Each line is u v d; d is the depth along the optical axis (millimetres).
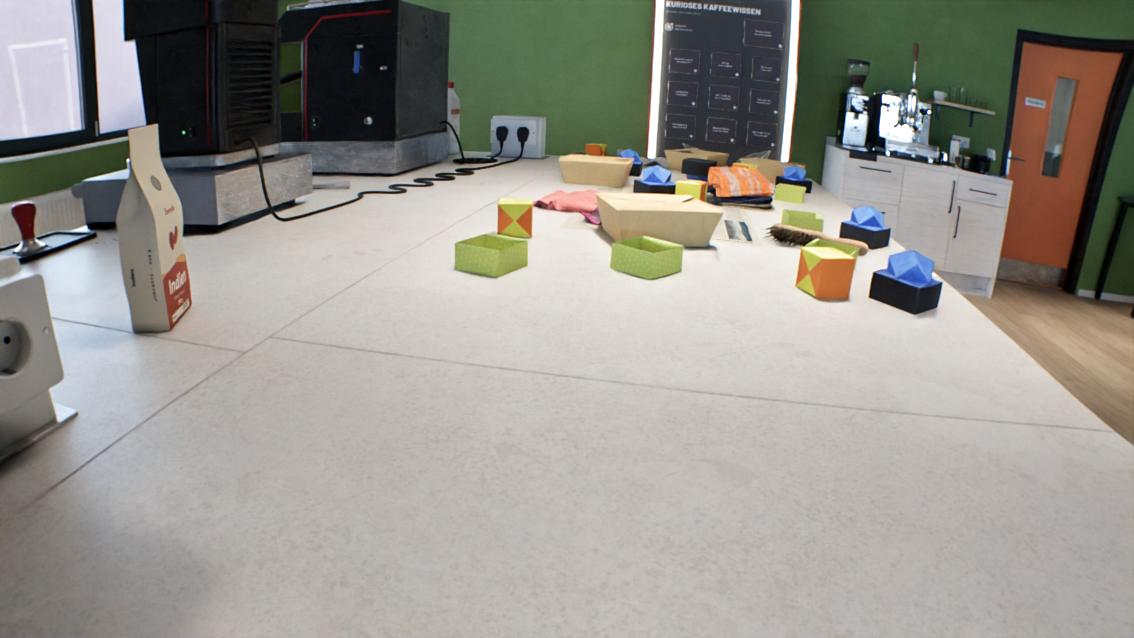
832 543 342
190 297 672
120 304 676
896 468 416
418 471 405
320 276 796
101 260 866
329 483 385
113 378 494
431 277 804
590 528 359
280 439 429
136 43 979
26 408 382
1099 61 3838
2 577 261
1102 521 337
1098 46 3722
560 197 1292
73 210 2855
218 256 884
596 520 366
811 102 4456
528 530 355
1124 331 3532
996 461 417
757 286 823
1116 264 4218
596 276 833
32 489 332
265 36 1076
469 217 1162
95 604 256
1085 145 4069
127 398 463
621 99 4765
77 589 262
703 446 447
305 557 318
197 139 1021
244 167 1063
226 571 299
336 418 463
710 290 796
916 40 4079
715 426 474
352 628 275
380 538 340
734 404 508
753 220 1263
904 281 751
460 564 325
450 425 463
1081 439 442
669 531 357
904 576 309
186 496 354
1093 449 425
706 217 979
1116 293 4294
